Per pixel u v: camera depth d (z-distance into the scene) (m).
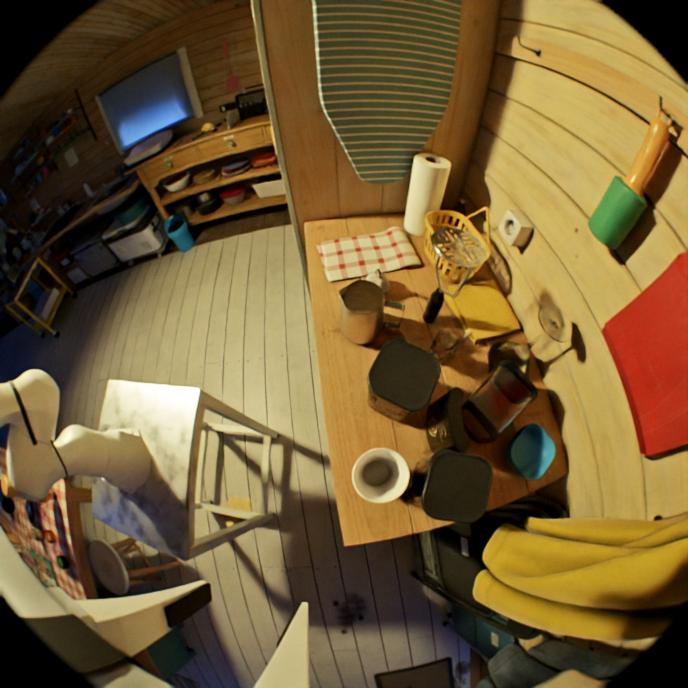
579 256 0.341
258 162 1.722
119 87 0.761
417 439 0.458
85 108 0.726
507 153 0.435
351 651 0.722
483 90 0.382
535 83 0.242
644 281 0.211
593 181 0.249
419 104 0.414
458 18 0.191
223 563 0.969
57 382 1.422
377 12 0.202
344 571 0.978
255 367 1.480
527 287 0.516
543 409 0.468
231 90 1.271
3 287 1.200
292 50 0.291
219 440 1.286
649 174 0.120
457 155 0.575
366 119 0.448
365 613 0.854
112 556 0.576
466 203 0.687
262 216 2.136
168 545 0.417
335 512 1.124
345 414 0.484
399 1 0.171
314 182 0.624
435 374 0.381
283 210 2.160
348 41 0.268
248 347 1.539
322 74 0.336
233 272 1.827
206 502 1.068
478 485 0.305
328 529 1.084
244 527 0.764
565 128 0.249
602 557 0.138
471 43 0.263
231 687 0.458
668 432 0.148
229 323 1.622
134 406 0.580
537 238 0.443
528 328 0.538
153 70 0.798
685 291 0.115
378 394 0.369
